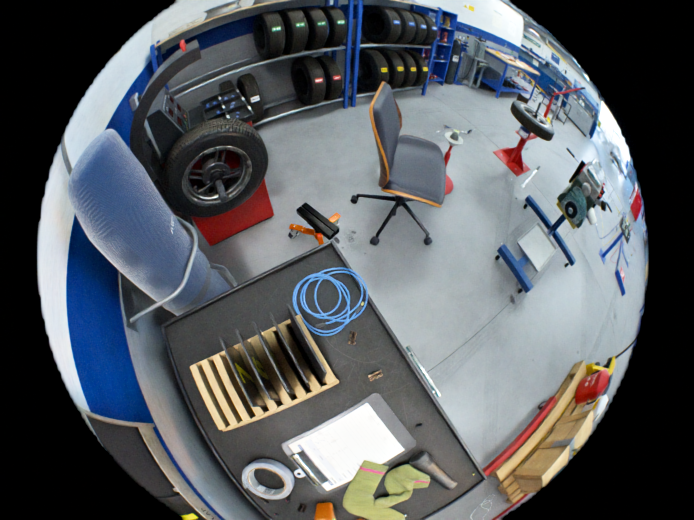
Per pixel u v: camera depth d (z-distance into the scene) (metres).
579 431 0.605
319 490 0.402
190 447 0.429
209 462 0.453
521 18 1.816
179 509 0.131
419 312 1.641
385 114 1.195
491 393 1.370
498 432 1.220
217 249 1.802
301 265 0.667
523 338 1.541
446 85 3.288
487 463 1.102
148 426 0.297
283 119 2.553
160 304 0.533
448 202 2.072
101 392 0.232
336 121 2.538
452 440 0.466
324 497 0.394
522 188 2.244
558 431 0.907
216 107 1.245
